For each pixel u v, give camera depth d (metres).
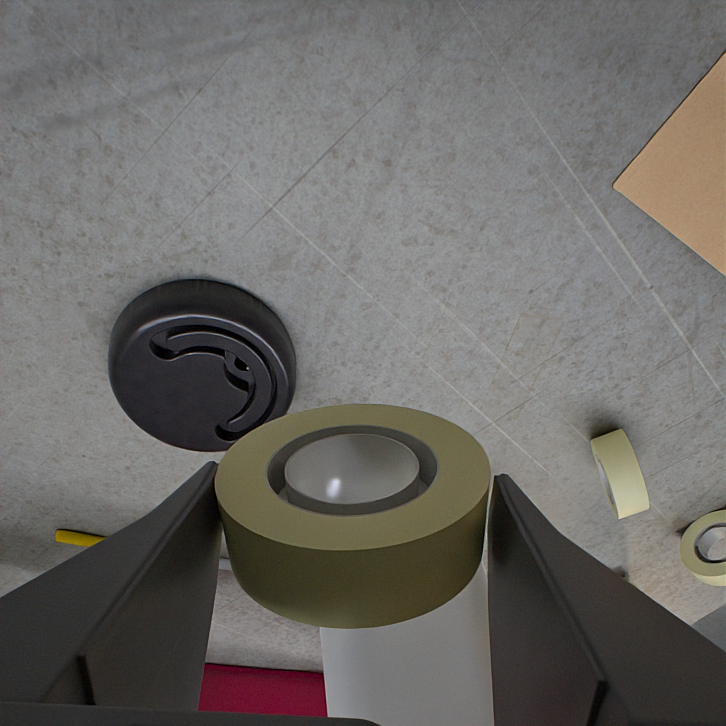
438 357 0.403
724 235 0.355
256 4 0.264
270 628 0.619
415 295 0.369
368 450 0.154
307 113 0.295
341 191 0.322
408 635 0.387
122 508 0.477
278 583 0.132
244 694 0.648
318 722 0.078
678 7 0.278
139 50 0.272
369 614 0.132
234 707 0.637
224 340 0.355
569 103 0.302
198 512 0.131
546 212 0.340
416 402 0.428
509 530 0.130
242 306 0.349
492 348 0.402
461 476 0.137
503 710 0.133
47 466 0.440
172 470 0.453
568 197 0.336
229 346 0.358
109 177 0.307
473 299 0.375
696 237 0.356
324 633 0.408
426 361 0.404
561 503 0.520
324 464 0.155
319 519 0.129
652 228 0.353
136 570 0.106
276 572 0.130
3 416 0.405
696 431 0.473
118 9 0.261
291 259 0.346
